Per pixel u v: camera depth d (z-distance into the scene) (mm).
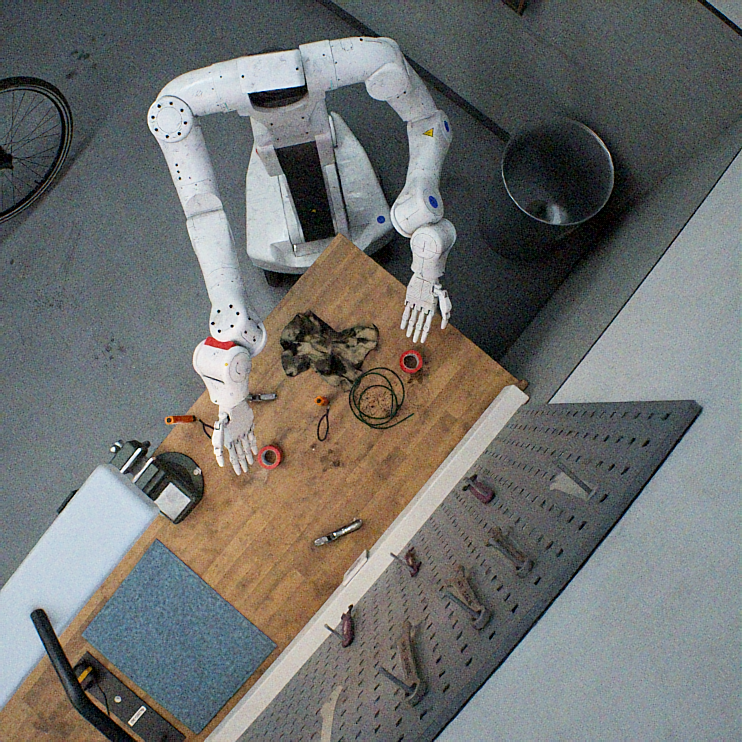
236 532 1547
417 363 1560
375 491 1555
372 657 918
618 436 715
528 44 1887
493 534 801
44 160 2535
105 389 2469
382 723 684
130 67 2564
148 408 2464
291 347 1575
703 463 530
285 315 1584
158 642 1522
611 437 733
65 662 545
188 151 1234
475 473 1250
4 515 2433
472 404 1570
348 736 743
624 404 775
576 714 426
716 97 1509
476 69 2222
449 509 1216
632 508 591
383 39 1224
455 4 1963
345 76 1195
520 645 584
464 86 2386
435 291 1382
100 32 2577
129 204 2522
